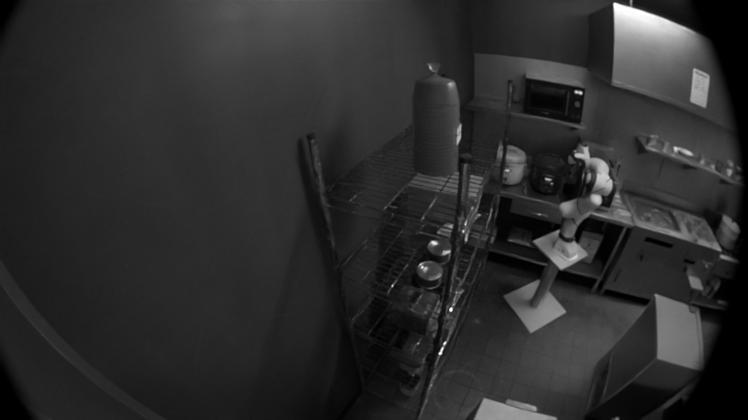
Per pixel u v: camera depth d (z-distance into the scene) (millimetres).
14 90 170
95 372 321
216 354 619
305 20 643
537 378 1467
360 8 812
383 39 968
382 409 1539
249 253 673
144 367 437
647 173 1613
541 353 1628
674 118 1227
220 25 462
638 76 921
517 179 2105
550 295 2049
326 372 1158
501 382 1533
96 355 338
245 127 588
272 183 694
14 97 173
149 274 450
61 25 206
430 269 896
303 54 673
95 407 223
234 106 550
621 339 1145
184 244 514
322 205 825
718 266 851
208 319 589
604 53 1144
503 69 2117
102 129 330
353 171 922
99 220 352
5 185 186
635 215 1521
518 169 2055
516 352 1704
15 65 157
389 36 998
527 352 1675
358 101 925
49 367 176
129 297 413
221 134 541
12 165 194
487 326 1970
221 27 465
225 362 649
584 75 1686
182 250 512
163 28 368
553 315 1869
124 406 326
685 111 1112
